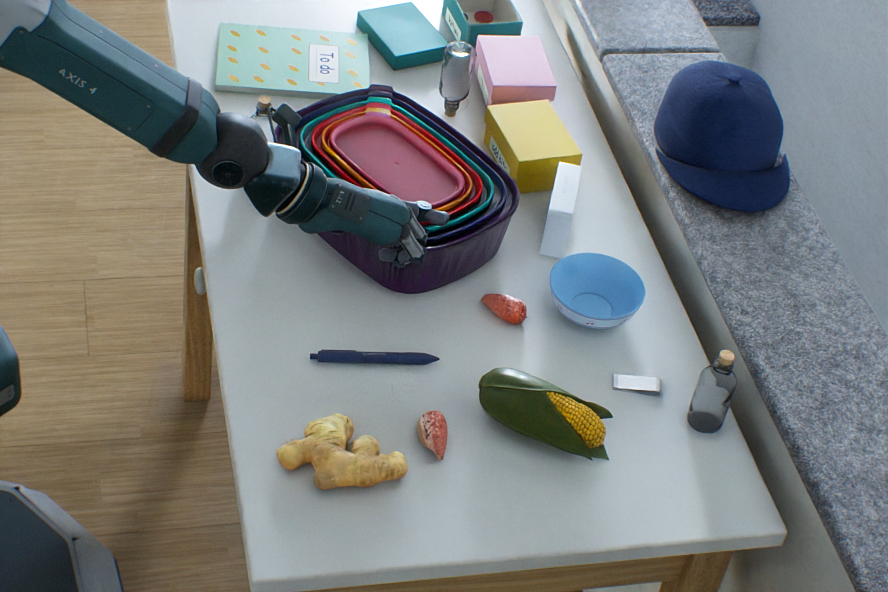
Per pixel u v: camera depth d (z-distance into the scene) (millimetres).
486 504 1553
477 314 1757
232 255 1779
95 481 2456
